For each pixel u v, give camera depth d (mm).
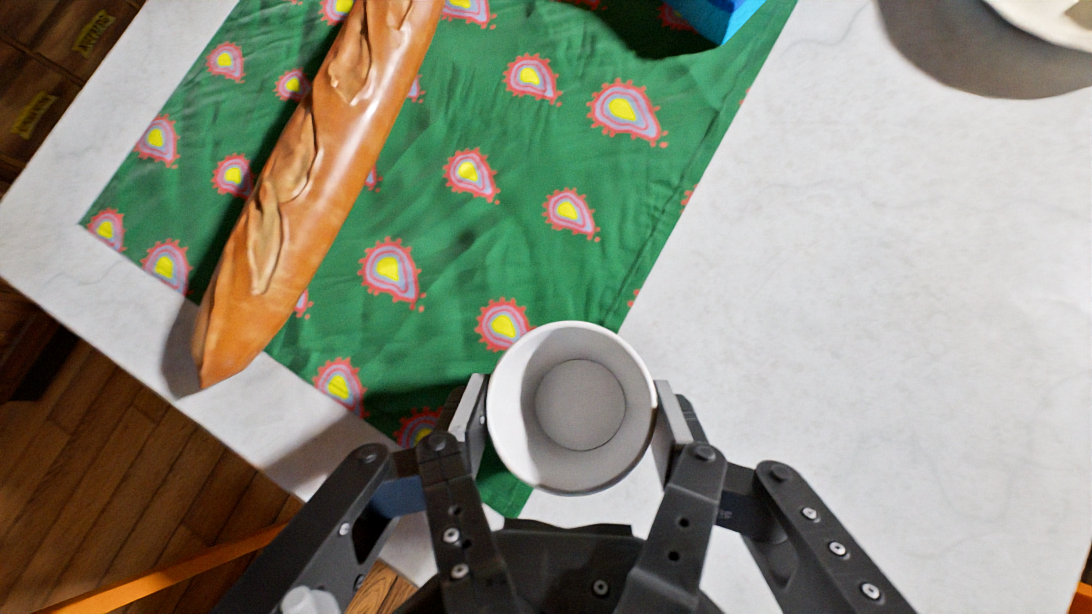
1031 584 162
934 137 204
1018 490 169
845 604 78
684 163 221
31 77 1046
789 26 228
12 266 283
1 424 1390
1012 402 176
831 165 209
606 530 94
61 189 291
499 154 240
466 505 92
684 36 237
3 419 1393
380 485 111
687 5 228
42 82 1066
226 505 1202
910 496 174
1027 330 180
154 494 1246
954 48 211
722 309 203
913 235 196
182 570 671
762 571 106
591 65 242
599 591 80
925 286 190
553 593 80
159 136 286
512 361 157
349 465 110
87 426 1334
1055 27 200
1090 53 200
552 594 80
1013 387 177
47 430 1356
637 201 220
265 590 80
